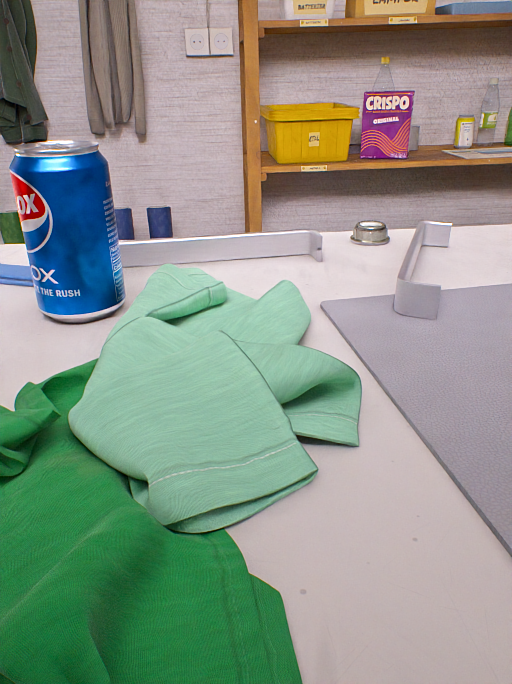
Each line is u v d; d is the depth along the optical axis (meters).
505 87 2.218
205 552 0.208
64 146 0.388
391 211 2.397
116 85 2.008
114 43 1.948
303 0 1.787
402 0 1.788
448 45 2.142
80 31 1.929
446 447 0.266
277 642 0.181
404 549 0.216
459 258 0.532
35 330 0.406
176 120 2.192
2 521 0.226
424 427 0.281
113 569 0.184
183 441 0.243
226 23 2.064
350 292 0.460
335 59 2.136
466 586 0.200
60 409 0.308
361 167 1.918
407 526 0.226
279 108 2.141
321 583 0.202
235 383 0.277
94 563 0.180
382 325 0.392
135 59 1.968
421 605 0.194
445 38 2.131
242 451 0.252
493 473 0.249
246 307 0.425
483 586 0.200
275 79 2.152
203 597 0.192
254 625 0.183
